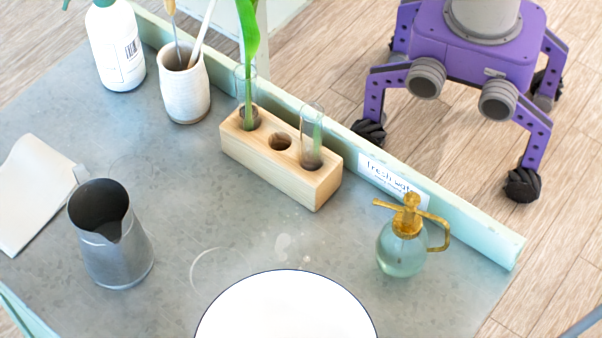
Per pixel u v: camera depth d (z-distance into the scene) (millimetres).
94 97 1196
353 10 2426
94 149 1137
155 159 1125
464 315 977
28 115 1178
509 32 1786
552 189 2027
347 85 2242
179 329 970
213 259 1029
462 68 1837
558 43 1971
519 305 1832
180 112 1135
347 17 2407
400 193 1061
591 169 2064
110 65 1148
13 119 1173
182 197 1087
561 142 2119
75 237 1049
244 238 1048
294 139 1065
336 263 1024
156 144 1141
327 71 2275
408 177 1025
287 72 2274
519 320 1809
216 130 1155
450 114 2178
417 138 2129
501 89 1773
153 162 1122
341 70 2277
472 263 1021
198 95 1116
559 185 2034
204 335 907
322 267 1021
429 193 1015
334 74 2268
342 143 1074
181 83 1087
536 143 1873
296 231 1053
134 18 1122
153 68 1230
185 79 1083
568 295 1843
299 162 1055
